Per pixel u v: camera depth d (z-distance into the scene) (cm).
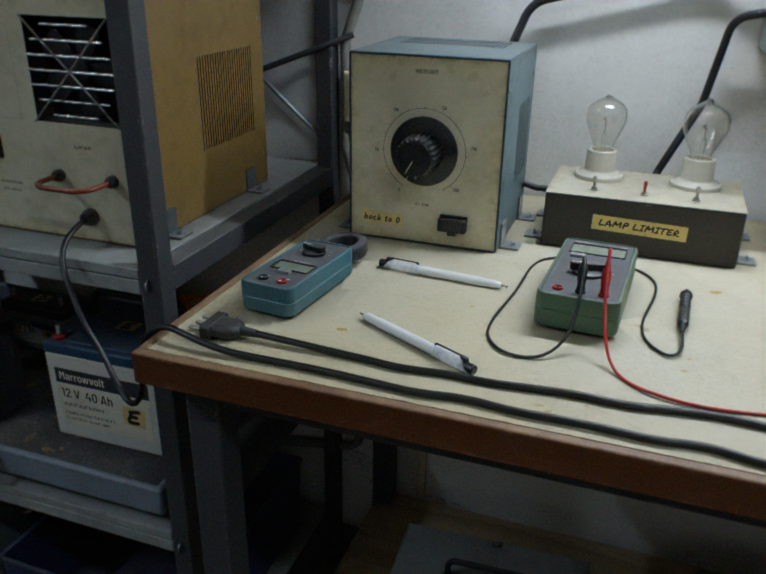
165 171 97.7
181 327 80.6
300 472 169.6
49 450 119.1
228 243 103.2
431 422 66.5
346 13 126.2
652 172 119.4
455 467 154.6
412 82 96.4
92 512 110.4
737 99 111.5
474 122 95.7
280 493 149.3
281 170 130.6
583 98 118.7
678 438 62.3
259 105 118.4
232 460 85.0
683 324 81.0
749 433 64.2
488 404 66.8
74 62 89.5
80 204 96.6
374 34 126.0
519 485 150.9
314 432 163.7
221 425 81.4
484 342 78.5
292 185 123.1
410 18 123.0
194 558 107.1
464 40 109.9
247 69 113.3
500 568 118.4
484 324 82.3
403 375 72.2
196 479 85.3
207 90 104.2
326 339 78.6
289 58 125.0
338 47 128.9
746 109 111.6
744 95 110.9
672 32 111.0
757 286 92.7
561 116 120.9
